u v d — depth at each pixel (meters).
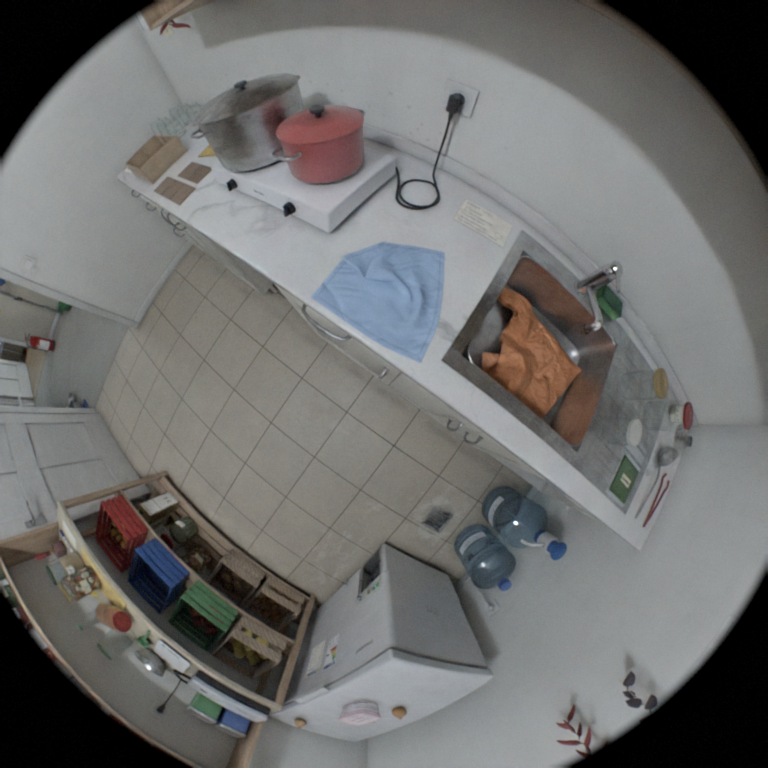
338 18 0.176
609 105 0.141
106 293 0.988
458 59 0.228
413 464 1.353
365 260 0.522
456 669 0.459
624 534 0.457
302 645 0.877
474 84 0.275
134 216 0.880
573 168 0.325
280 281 0.516
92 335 1.389
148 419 1.334
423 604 0.830
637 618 0.257
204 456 1.324
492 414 0.494
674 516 0.391
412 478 1.344
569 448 0.485
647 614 0.235
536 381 0.662
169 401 1.354
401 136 0.524
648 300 0.421
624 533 0.457
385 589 0.849
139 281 1.217
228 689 0.335
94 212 0.600
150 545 0.740
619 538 0.578
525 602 0.751
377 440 1.364
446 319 0.513
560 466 0.483
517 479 1.349
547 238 0.545
